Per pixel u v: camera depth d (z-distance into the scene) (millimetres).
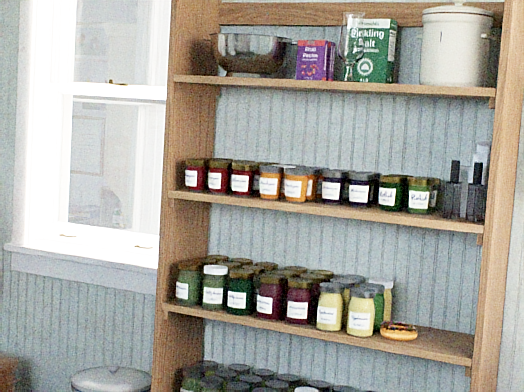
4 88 3264
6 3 3235
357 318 2363
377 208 2456
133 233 3110
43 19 3175
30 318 3275
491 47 2445
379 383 2657
